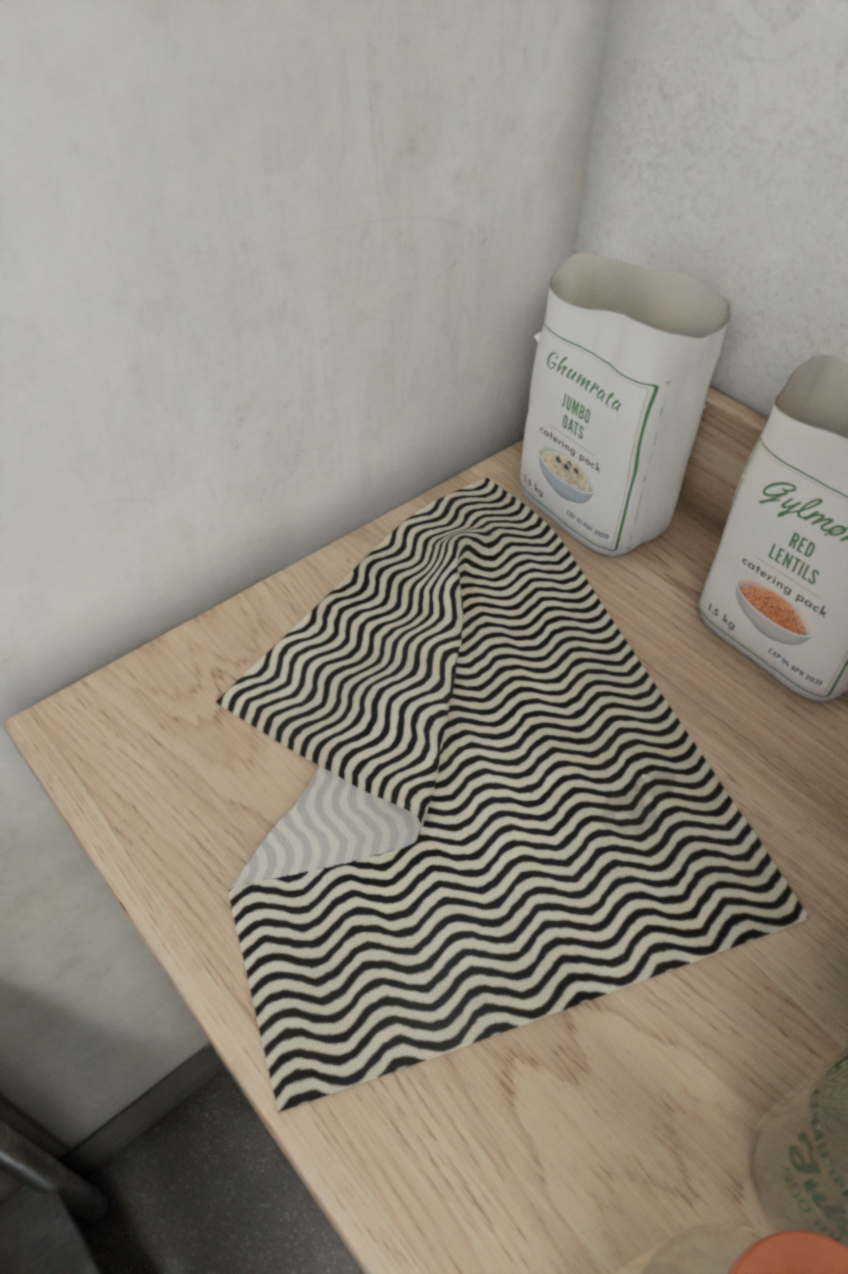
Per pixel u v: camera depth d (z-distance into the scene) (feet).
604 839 1.783
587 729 1.963
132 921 1.675
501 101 1.962
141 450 1.878
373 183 1.868
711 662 2.099
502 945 1.637
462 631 2.153
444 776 1.879
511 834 1.789
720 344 1.958
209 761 1.904
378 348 2.161
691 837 1.786
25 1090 3.141
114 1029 3.314
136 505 1.955
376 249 1.977
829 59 1.704
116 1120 3.774
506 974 1.601
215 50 1.495
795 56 1.749
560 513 2.360
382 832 1.786
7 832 2.295
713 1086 1.481
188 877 1.726
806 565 1.823
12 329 1.547
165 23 1.418
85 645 2.097
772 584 1.916
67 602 1.985
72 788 1.856
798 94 1.781
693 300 2.019
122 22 1.376
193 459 1.985
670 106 2.008
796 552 1.827
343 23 1.615
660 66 1.978
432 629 2.100
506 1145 1.420
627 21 1.985
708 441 2.313
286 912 1.676
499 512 2.446
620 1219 1.353
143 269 1.643
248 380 1.957
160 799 1.841
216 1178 3.931
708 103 1.936
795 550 1.827
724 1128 1.438
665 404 1.984
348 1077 1.483
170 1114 4.102
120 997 3.201
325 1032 1.532
